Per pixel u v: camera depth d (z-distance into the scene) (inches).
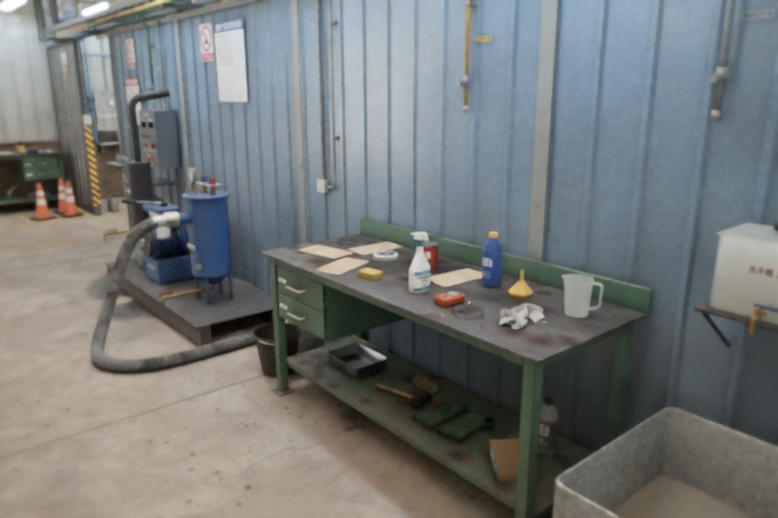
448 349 138.29
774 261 73.33
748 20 81.51
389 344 154.66
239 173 203.75
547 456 104.58
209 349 161.10
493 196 120.63
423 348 145.04
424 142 133.14
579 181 105.24
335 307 123.61
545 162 109.00
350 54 147.85
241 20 184.19
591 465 75.04
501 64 113.83
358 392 127.15
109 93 391.06
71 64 339.51
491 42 114.76
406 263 125.89
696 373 94.98
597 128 100.80
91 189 347.74
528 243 114.91
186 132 230.13
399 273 118.96
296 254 133.23
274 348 147.59
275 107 178.89
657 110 92.86
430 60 127.67
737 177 85.77
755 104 82.53
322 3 153.08
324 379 132.98
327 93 157.80
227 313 176.46
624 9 94.19
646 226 97.28
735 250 76.53
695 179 89.65
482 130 119.99
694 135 89.30
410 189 138.32
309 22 158.72
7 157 347.25
